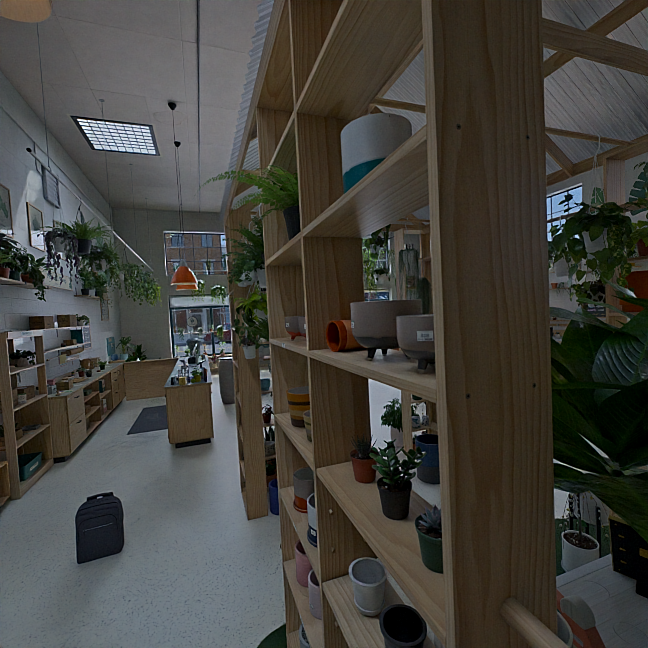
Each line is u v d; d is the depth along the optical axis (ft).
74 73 15.753
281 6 3.420
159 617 7.059
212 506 11.090
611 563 4.678
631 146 6.988
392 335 2.241
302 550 5.050
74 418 15.958
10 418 12.070
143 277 24.989
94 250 14.606
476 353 1.495
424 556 1.972
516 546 1.596
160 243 36.069
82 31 13.509
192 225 37.061
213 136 21.881
